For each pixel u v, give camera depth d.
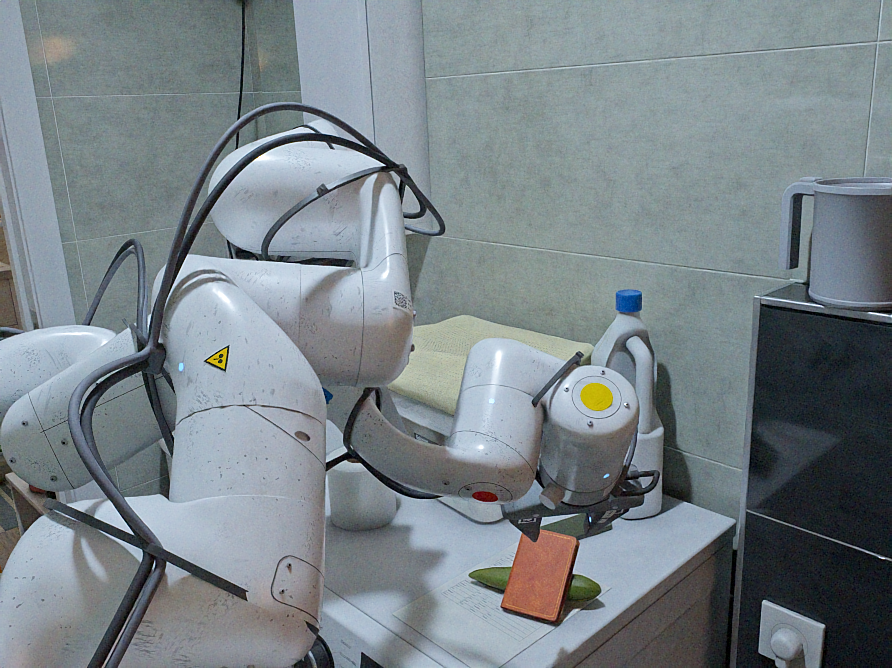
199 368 0.437
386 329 0.528
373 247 0.566
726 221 1.147
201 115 1.892
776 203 1.089
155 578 0.368
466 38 1.429
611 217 1.289
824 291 0.952
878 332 0.923
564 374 0.655
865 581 1.000
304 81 1.554
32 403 0.604
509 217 1.449
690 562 1.118
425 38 1.503
